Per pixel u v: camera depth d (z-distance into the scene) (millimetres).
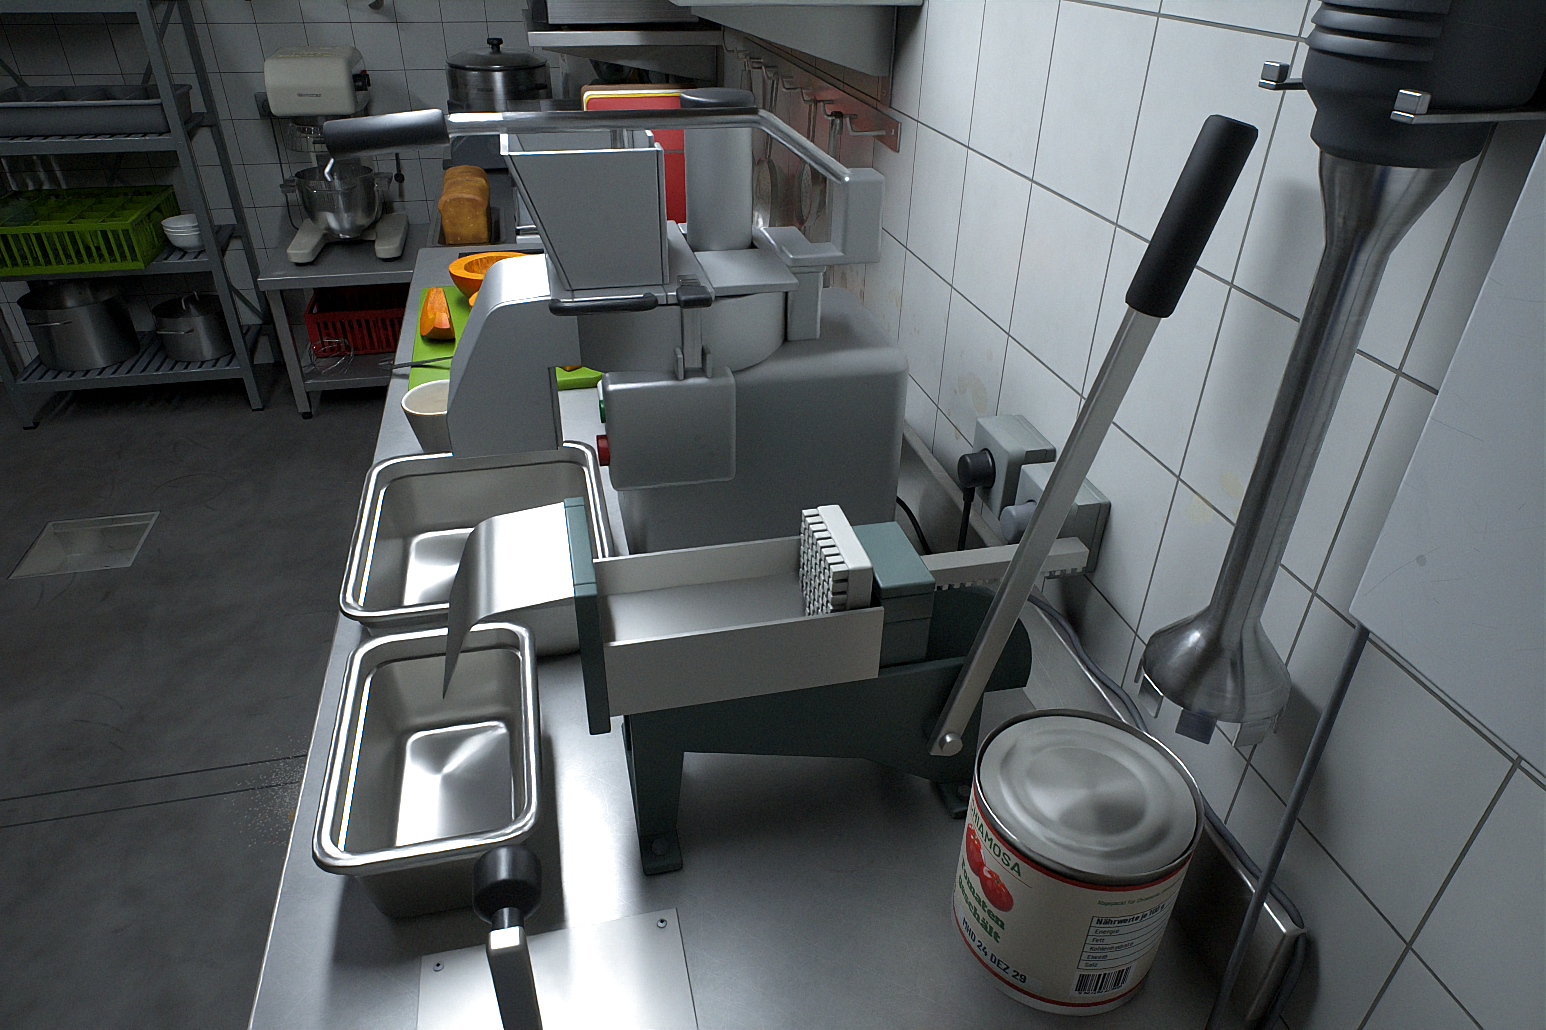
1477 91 409
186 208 3530
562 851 810
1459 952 545
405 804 848
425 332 1658
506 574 687
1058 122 855
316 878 784
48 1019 1608
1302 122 588
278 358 3863
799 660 744
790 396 959
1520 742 332
